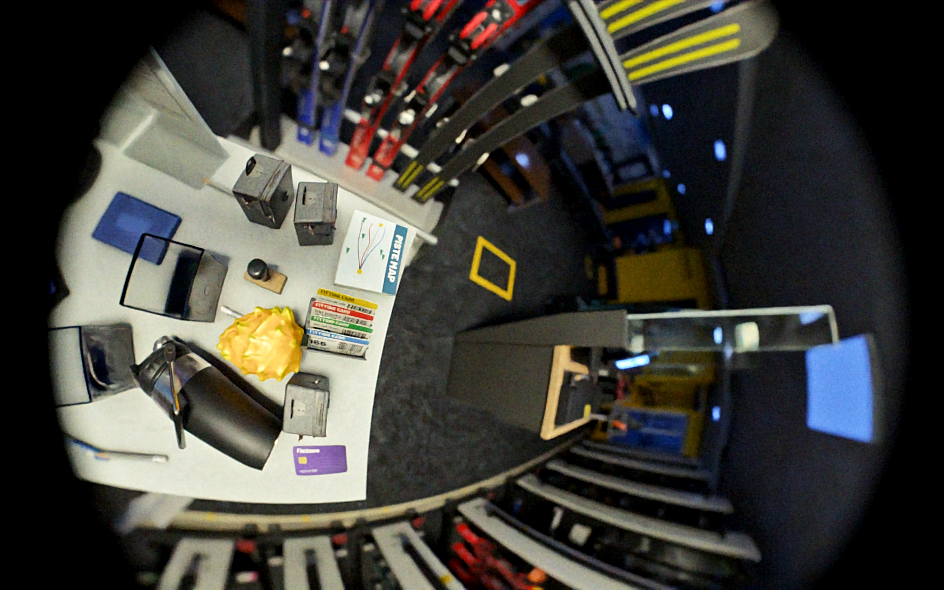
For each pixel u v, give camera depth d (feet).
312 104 1.256
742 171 2.757
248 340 0.415
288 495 0.546
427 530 3.698
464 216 4.980
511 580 2.321
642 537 2.871
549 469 7.562
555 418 2.666
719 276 6.715
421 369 4.077
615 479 5.703
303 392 0.539
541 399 2.873
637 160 12.868
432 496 3.957
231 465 0.392
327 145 2.000
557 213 9.356
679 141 6.211
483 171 5.552
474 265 5.191
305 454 0.660
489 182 5.730
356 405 0.890
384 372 3.520
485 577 2.663
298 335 0.592
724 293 6.551
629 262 12.699
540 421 2.770
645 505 4.407
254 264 0.452
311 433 0.535
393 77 1.081
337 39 0.565
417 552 2.199
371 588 1.818
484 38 0.680
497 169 5.218
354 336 0.839
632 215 16.117
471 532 3.642
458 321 4.795
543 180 5.346
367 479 2.992
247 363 0.414
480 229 5.382
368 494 2.934
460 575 3.068
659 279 10.857
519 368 3.311
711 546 1.471
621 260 13.197
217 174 0.345
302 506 2.001
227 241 0.449
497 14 0.506
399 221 1.078
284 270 0.660
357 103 2.645
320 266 0.785
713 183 4.582
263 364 0.447
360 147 2.113
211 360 0.411
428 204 3.721
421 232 2.667
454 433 4.573
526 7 0.462
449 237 4.644
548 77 4.227
